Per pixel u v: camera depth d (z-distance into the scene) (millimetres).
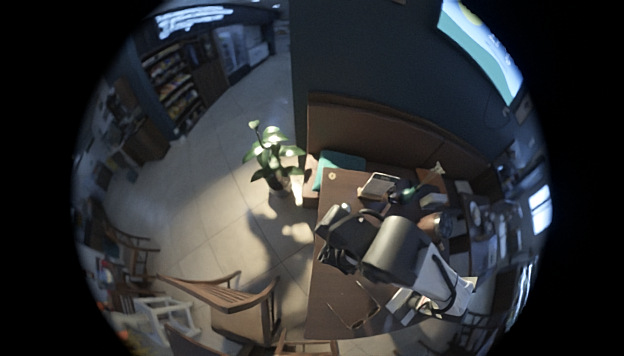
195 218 1260
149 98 745
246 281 1037
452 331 523
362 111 696
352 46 412
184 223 1221
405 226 134
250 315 573
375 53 418
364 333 345
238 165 1572
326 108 701
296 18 289
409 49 323
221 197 1385
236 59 2357
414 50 315
